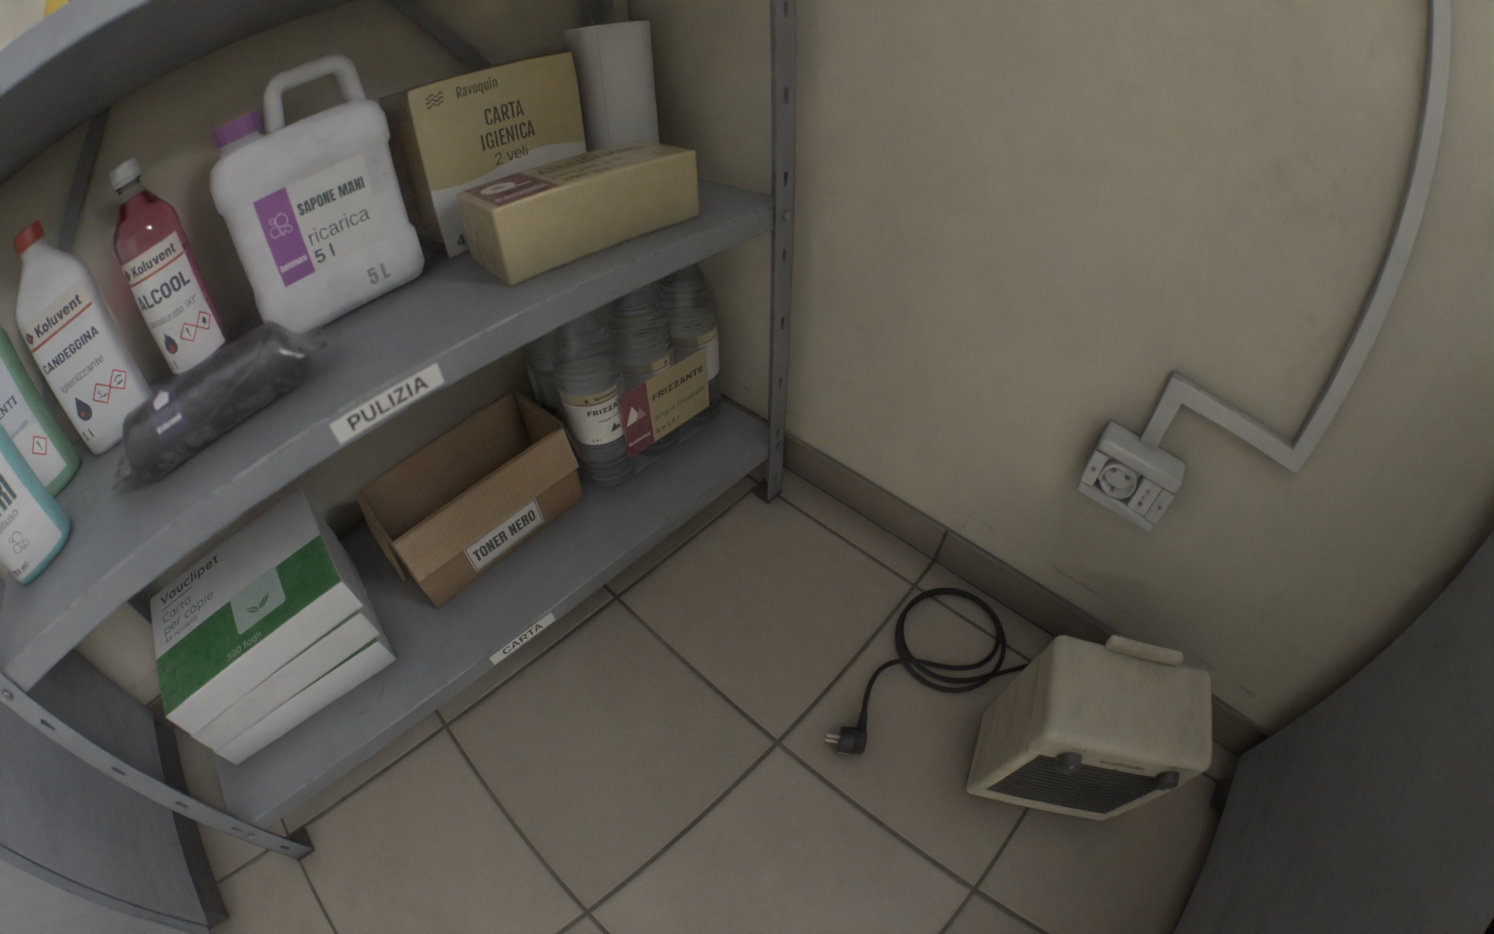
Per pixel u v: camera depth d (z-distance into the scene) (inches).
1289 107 8.69
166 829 14.95
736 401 40.92
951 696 26.55
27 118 4.63
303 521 22.42
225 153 13.07
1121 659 17.53
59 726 7.60
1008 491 26.75
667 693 27.97
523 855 21.13
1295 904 6.52
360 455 29.18
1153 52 11.59
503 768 24.58
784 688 27.88
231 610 18.35
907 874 19.78
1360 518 11.56
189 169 15.18
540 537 29.34
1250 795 14.53
